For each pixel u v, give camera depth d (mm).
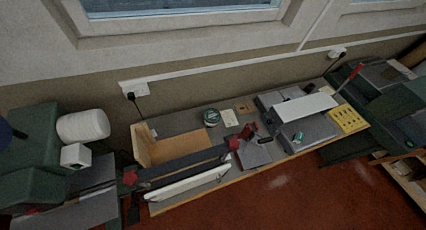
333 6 887
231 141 546
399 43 1654
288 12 881
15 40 514
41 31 519
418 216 1785
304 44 1084
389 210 1784
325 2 843
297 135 976
